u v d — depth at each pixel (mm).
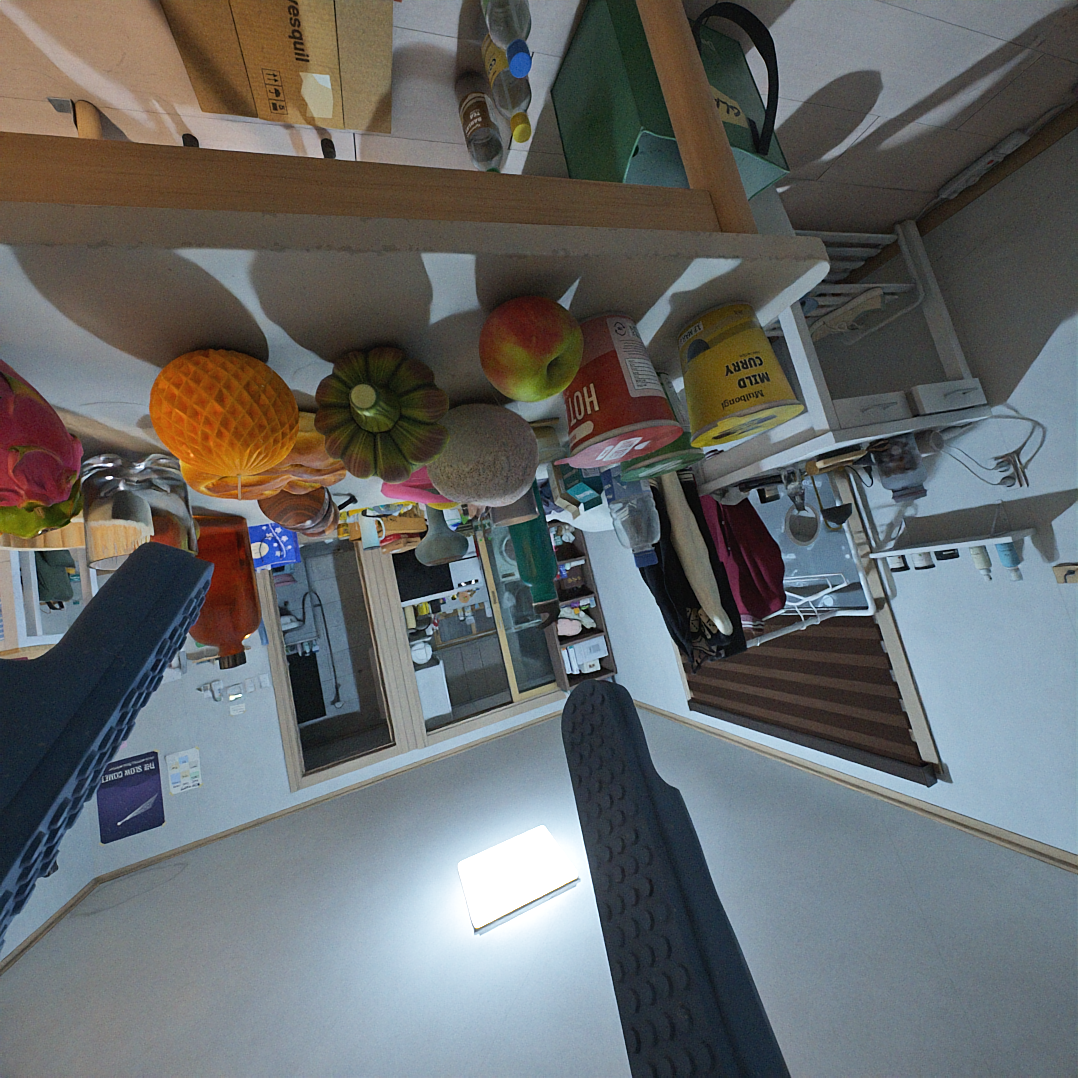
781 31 890
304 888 2596
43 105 729
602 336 362
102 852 3374
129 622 63
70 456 254
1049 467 1446
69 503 253
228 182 278
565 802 2841
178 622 72
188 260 228
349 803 3667
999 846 1720
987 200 1468
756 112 841
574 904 1959
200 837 3565
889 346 1805
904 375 1775
